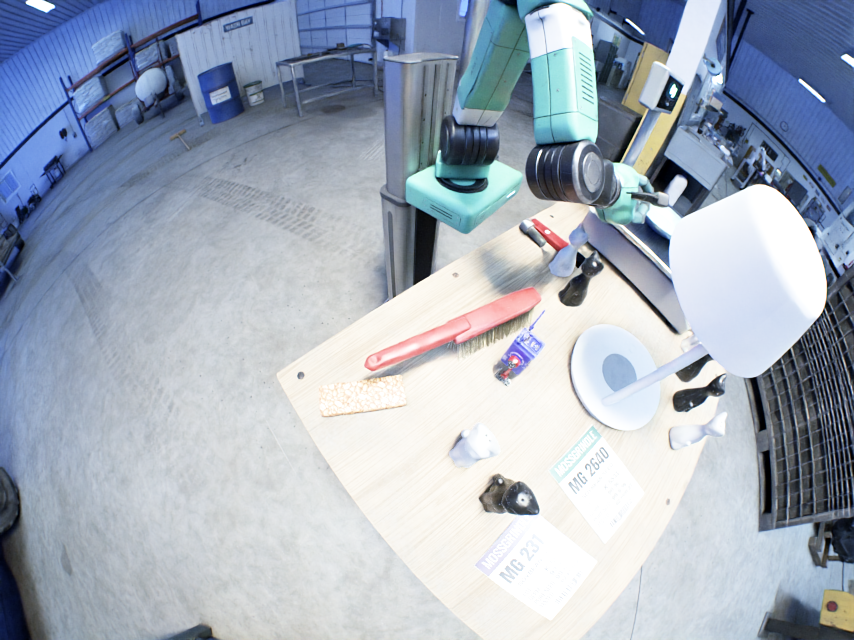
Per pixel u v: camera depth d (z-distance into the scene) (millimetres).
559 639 207
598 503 310
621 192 306
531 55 221
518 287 494
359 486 317
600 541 283
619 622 661
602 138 2314
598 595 239
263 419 1110
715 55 1069
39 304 1213
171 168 2301
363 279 1534
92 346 1143
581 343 424
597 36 5566
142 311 1325
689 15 615
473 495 320
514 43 284
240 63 2762
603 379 393
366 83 3709
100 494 712
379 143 2405
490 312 387
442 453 346
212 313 1360
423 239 923
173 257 1566
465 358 417
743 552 674
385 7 3409
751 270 129
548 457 347
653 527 285
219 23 1933
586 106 218
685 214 1886
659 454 345
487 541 290
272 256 1592
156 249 1606
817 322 661
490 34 281
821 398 547
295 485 987
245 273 1515
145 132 3502
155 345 1222
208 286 1452
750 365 156
